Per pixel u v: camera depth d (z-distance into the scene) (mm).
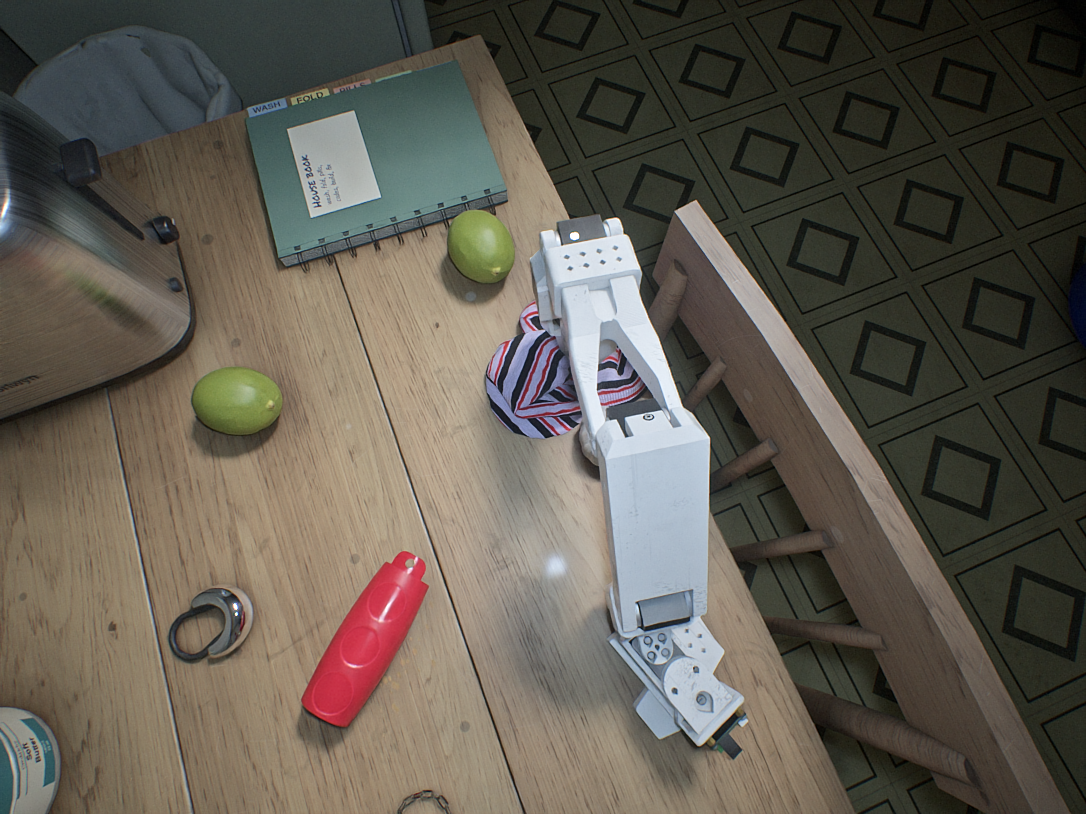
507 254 513
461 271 529
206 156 601
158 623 474
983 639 1162
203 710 456
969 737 334
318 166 573
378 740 449
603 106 1534
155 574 485
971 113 1516
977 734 326
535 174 591
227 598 457
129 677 463
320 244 549
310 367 535
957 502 1237
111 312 453
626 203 1450
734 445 1276
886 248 1408
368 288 557
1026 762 308
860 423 1288
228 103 905
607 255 346
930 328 1349
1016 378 1313
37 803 418
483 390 527
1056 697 1131
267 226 577
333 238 551
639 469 283
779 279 1388
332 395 527
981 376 1315
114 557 489
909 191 1452
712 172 1473
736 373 437
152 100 1020
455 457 510
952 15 1609
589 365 326
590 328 336
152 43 938
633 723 451
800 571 1201
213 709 456
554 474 505
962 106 1523
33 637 472
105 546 492
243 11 1043
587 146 1499
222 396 463
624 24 1610
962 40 1584
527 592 478
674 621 341
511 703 455
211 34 1057
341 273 562
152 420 522
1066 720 1120
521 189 586
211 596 459
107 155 602
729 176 1470
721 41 1591
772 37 1593
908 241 1413
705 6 1626
